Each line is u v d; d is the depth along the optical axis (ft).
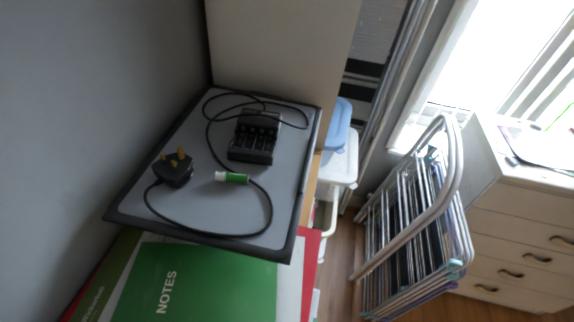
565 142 3.434
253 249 1.143
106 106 1.191
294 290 1.348
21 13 0.800
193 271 1.322
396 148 4.916
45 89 0.917
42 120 0.931
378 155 5.114
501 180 3.015
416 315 4.799
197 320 1.183
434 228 3.723
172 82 1.651
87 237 1.254
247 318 1.208
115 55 1.177
